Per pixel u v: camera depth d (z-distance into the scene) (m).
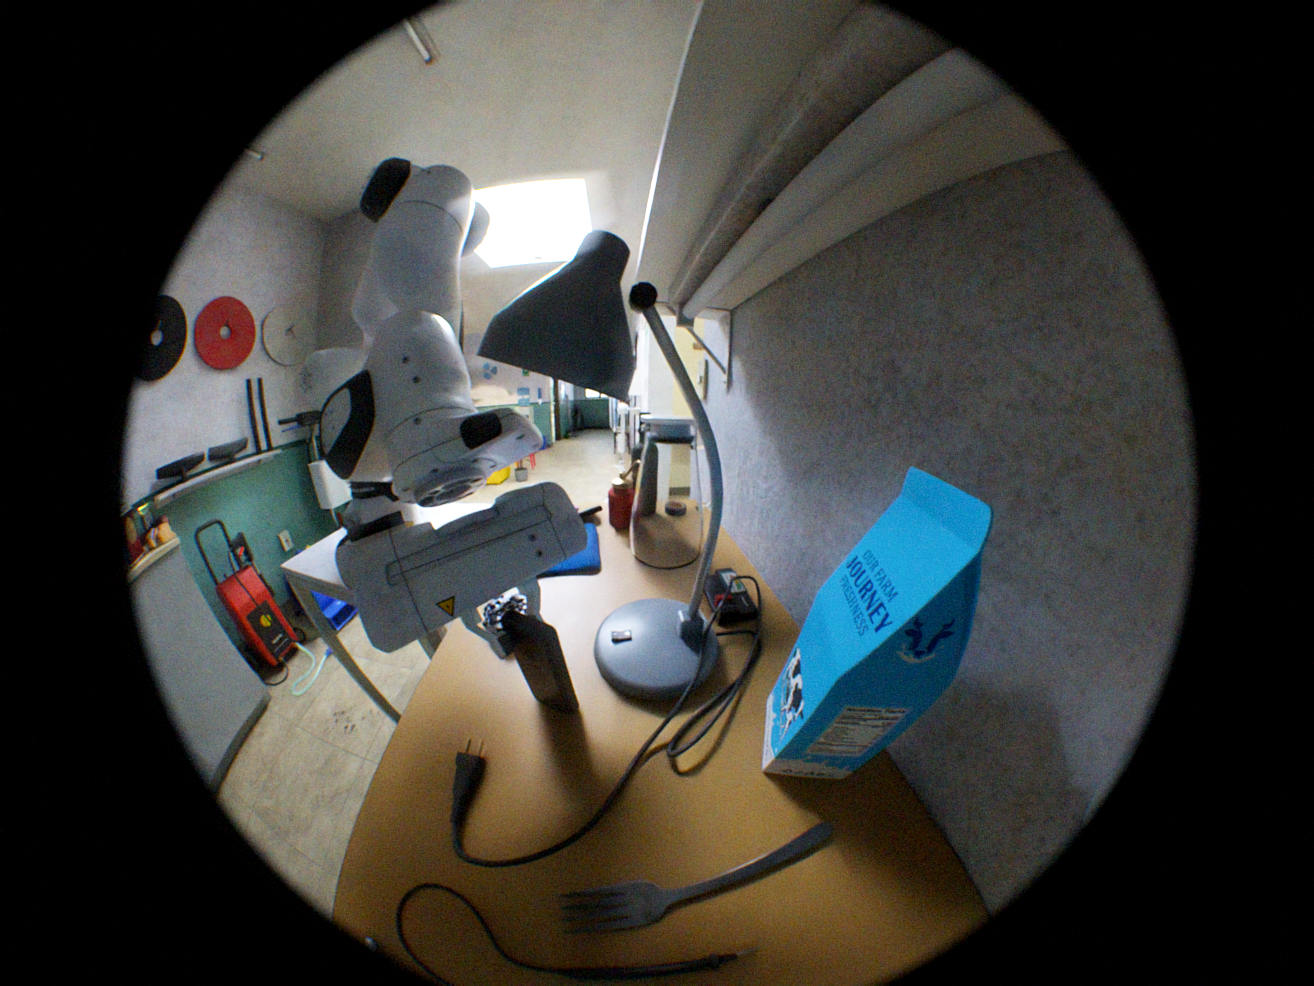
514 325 0.132
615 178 1.155
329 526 1.223
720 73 0.050
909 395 0.178
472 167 0.805
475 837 0.093
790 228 0.139
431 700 0.196
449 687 0.217
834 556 0.287
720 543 0.568
